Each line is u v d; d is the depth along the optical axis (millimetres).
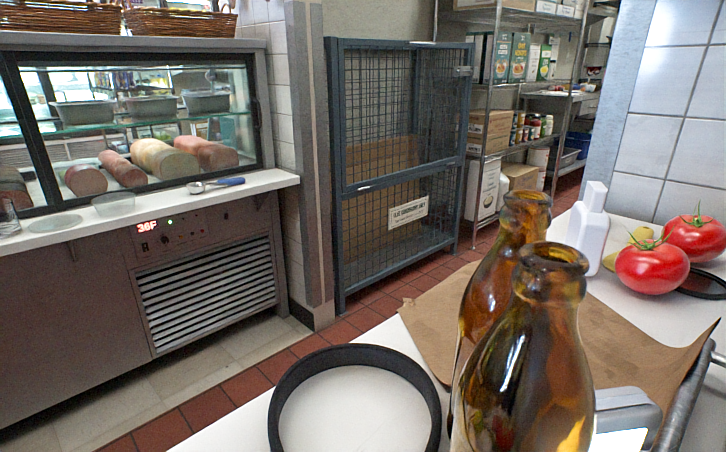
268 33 1454
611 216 730
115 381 1555
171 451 295
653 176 706
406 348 400
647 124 691
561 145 3160
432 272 2345
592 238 494
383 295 2121
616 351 390
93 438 1321
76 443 1305
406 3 2206
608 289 499
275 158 1667
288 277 1886
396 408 331
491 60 2168
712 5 593
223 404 1450
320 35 1410
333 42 1478
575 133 4132
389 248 2367
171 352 1710
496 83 2294
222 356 1687
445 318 442
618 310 457
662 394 316
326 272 1779
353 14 1987
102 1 4339
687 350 350
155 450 1279
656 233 658
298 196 1613
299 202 1620
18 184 1254
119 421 1383
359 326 1876
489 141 2415
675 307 462
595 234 491
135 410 1426
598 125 746
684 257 454
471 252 2582
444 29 2483
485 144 2350
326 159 1593
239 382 1550
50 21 1098
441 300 474
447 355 387
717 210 654
